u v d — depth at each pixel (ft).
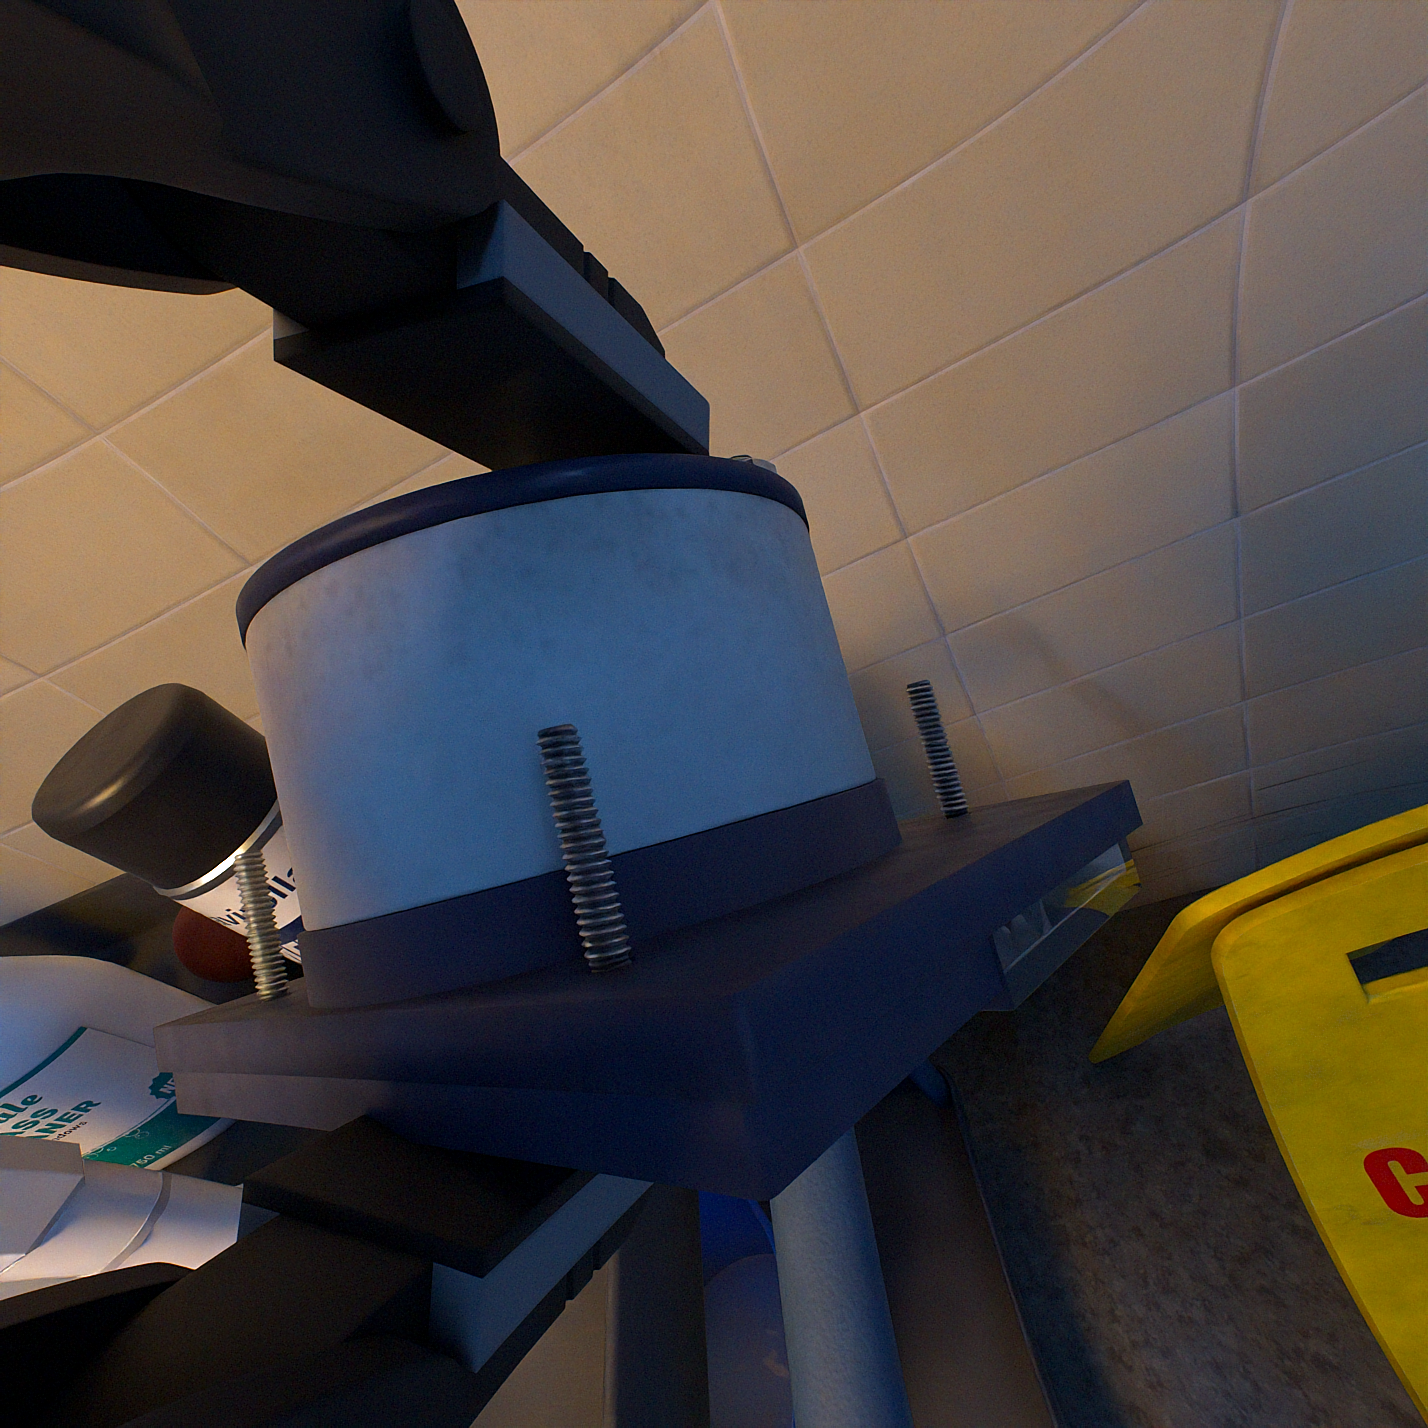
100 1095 1.273
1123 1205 2.831
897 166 1.498
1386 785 2.857
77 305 1.608
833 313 1.662
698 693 0.240
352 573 0.241
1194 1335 2.625
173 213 0.174
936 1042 0.188
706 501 0.257
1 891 2.856
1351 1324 2.551
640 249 1.563
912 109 1.446
